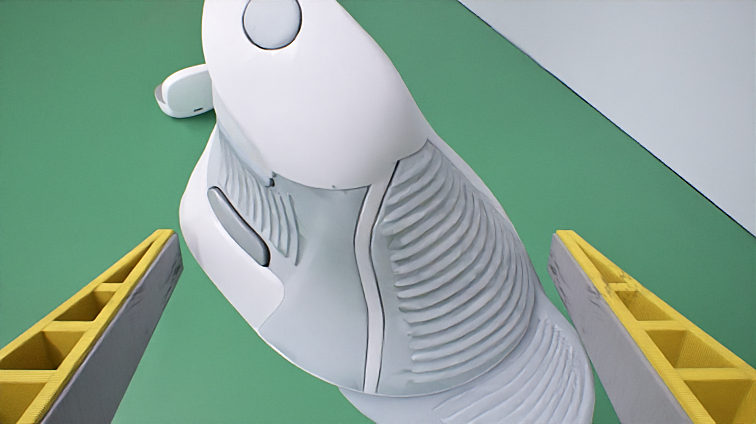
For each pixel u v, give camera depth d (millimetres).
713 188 497
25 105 551
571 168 525
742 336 398
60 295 393
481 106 591
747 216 474
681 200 501
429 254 110
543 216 476
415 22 721
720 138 477
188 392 347
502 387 133
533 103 601
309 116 91
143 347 115
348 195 97
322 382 357
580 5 579
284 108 91
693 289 427
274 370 361
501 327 127
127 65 612
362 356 122
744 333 400
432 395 131
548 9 623
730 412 91
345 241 103
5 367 91
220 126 111
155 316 122
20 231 433
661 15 497
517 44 687
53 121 534
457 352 123
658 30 504
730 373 89
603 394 361
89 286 112
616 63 558
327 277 114
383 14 733
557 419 132
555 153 540
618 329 102
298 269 118
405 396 129
